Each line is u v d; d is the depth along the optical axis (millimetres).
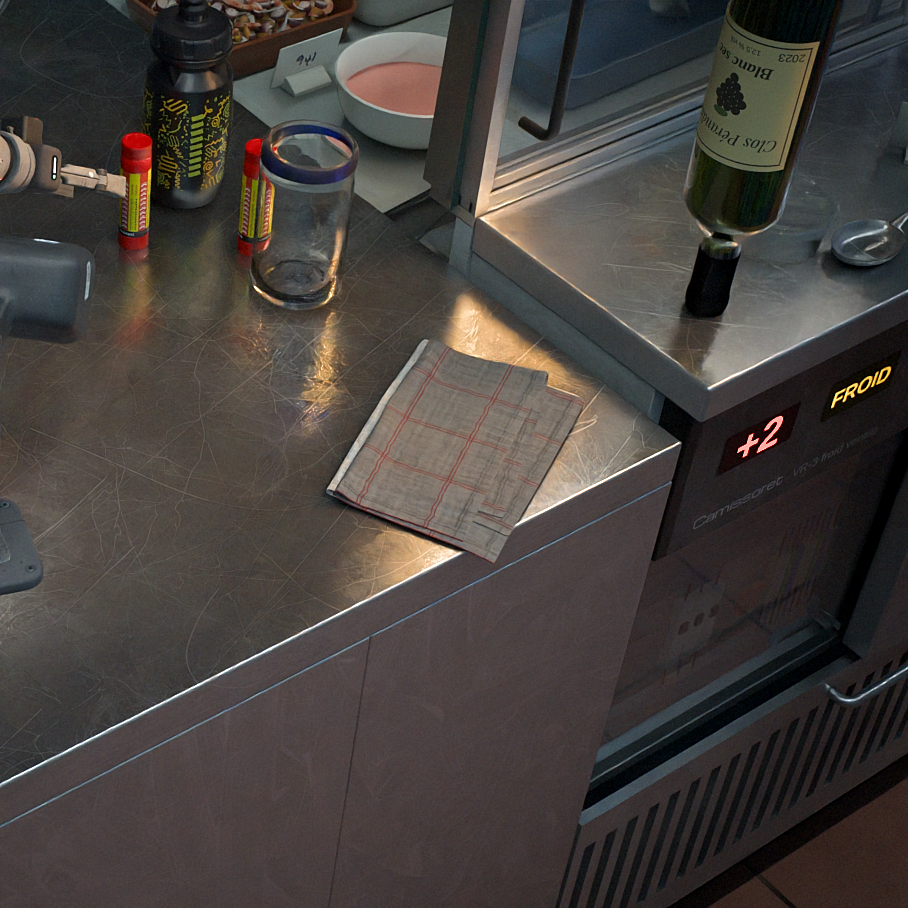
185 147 1680
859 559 2110
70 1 2002
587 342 1593
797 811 2187
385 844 1604
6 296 908
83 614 1363
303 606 1373
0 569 967
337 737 1461
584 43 2010
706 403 1500
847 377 1653
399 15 2108
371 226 1718
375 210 1736
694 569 1800
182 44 1626
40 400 1533
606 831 1908
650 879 2050
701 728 2286
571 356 1616
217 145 1690
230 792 1417
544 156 1685
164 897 1447
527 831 1750
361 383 1557
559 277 1593
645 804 1926
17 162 1477
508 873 1777
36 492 1454
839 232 1630
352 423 1520
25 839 1299
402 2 2094
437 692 1510
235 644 1345
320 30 2043
